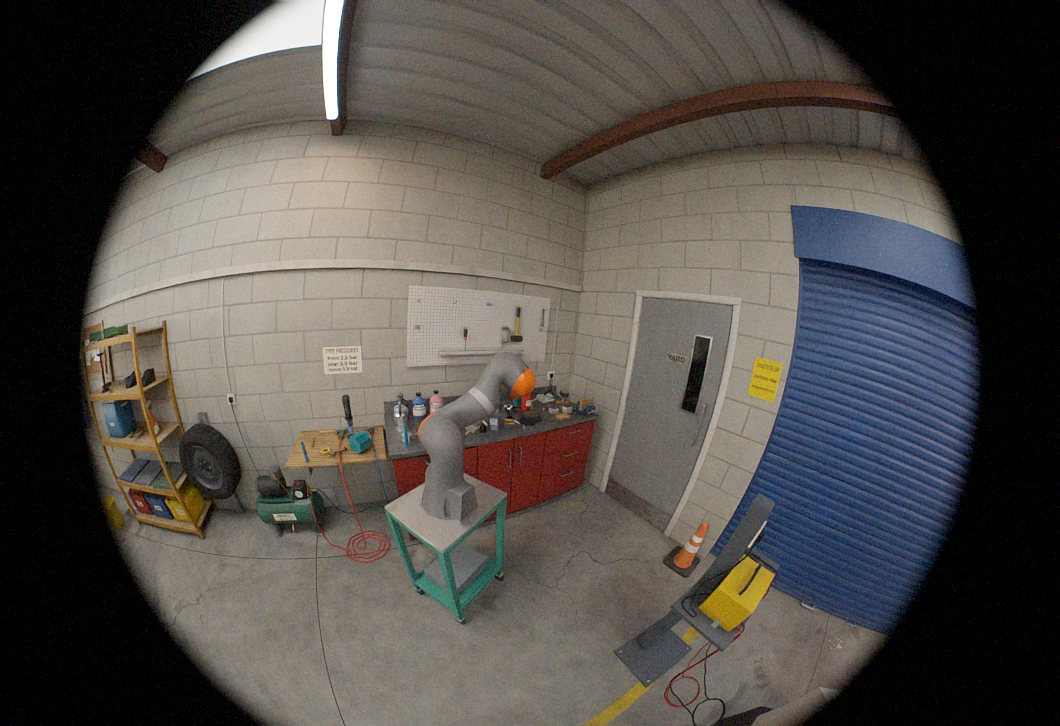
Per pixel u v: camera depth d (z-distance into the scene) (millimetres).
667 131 1136
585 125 1300
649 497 1955
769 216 984
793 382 1099
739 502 1337
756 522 530
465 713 377
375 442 1539
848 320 718
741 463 1304
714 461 1485
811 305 952
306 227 1135
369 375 1676
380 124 1125
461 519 941
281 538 1061
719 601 463
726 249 1316
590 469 2585
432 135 1385
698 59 398
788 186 785
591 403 2211
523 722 357
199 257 611
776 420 1173
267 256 1015
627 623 985
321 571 990
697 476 1581
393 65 587
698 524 1524
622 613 1068
